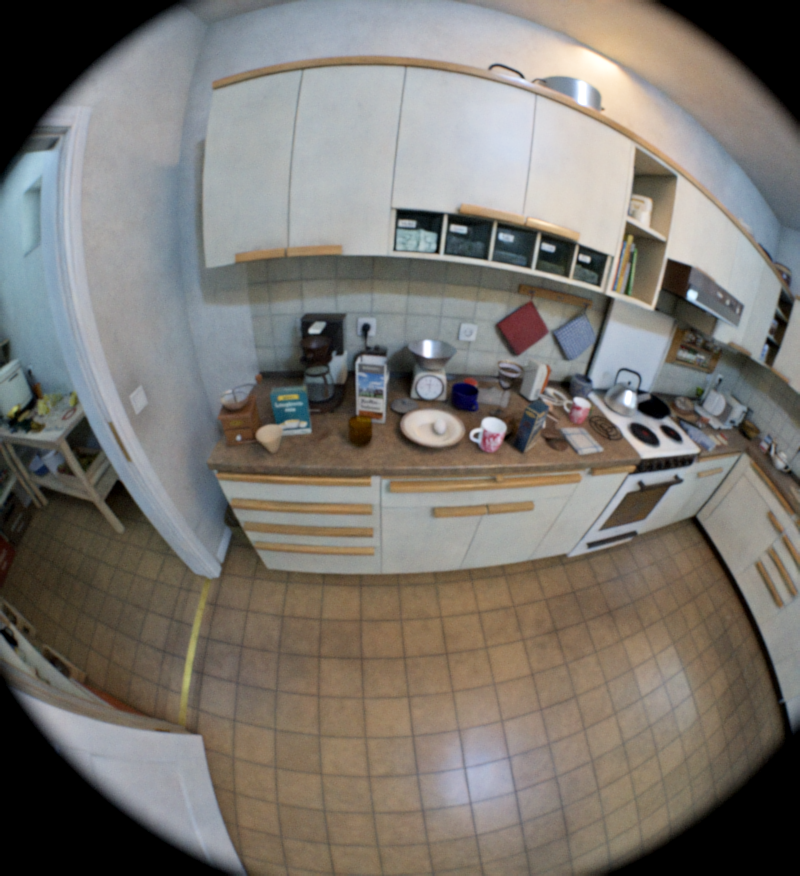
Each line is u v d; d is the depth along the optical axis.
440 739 0.769
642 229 0.747
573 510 1.222
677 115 0.503
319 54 0.452
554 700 0.889
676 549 1.568
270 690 0.852
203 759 0.427
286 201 0.635
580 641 1.138
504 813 0.417
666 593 1.290
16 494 0.808
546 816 0.357
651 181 0.702
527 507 1.096
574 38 0.348
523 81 0.419
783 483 0.913
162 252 0.754
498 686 0.982
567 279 0.874
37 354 0.820
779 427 1.174
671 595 1.270
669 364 1.487
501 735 0.772
